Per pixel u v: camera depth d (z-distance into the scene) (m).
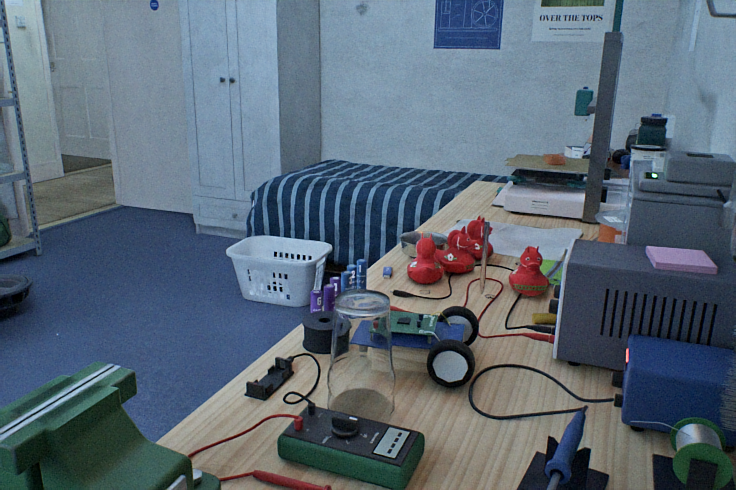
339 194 3.281
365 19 4.006
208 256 3.840
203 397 2.291
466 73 3.856
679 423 0.671
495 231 1.565
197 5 3.798
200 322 2.916
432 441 0.727
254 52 3.738
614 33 1.507
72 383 0.601
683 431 0.662
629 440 0.735
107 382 0.604
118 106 4.753
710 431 0.653
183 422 0.757
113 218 4.657
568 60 3.615
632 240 0.978
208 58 3.870
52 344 2.680
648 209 0.957
